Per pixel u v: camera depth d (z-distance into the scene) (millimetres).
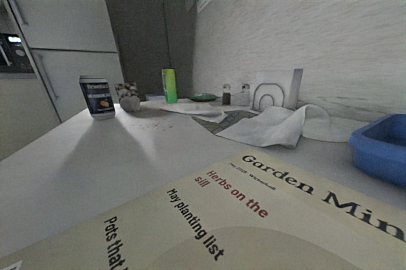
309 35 466
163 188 150
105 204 138
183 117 445
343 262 88
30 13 1042
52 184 166
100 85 404
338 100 431
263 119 393
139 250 96
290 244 98
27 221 122
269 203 130
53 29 1114
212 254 93
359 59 375
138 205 130
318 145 248
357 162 175
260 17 616
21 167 200
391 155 142
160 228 110
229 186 151
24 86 1209
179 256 92
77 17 1146
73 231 109
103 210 131
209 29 996
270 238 101
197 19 1124
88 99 404
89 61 1264
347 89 408
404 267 85
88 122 410
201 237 103
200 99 717
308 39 471
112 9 1665
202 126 358
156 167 194
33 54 1115
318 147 241
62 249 97
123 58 1862
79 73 1263
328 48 429
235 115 451
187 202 132
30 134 1327
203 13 1027
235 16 749
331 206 126
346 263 87
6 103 1199
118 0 1661
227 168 181
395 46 321
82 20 1163
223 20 842
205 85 1215
